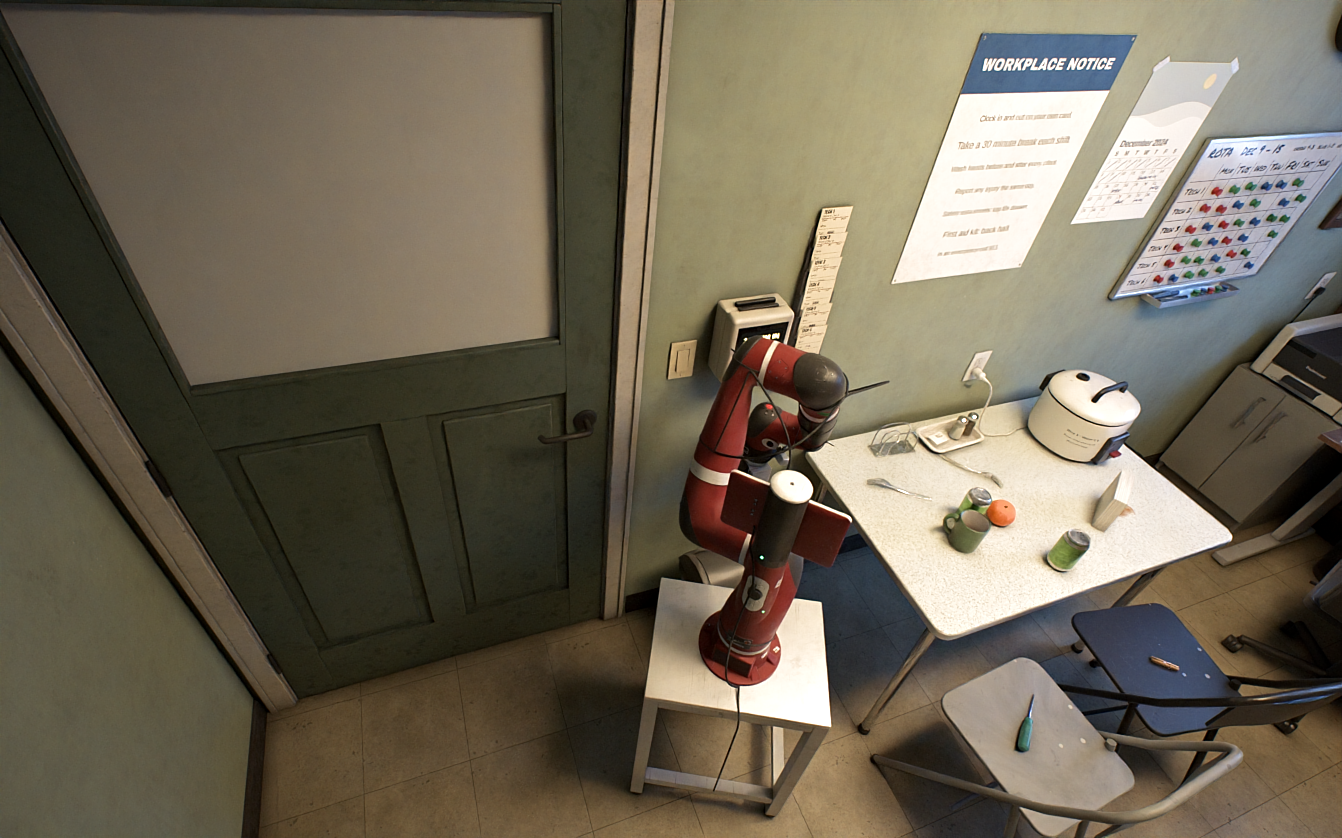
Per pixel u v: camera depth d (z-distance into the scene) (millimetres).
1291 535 2902
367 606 1911
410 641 2088
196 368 1284
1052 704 1801
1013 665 1880
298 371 1358
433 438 1595
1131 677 1882
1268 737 2256
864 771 2066
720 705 1536
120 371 1218
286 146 1089
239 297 1223
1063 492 2020
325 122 1086
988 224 1747
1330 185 2189
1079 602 2616
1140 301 2253
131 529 1441
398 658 2126
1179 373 2711
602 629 2360
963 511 1796
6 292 1057
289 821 1841
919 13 1297
